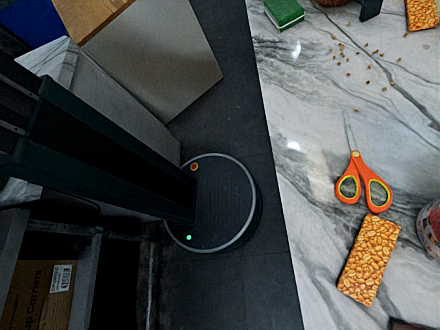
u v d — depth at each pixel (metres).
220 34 1.999
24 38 1.728
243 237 1.116
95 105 0.977
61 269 0.834
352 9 0.494
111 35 1.184
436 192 0.326
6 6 1.513
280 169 0.416
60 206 1.066
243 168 1.175
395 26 0.445
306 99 0.451
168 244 1.414
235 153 1.509
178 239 1.148
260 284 1.176
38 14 1.581
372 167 0.366
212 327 1.176
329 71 0.457
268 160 1.414
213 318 1.190
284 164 0.417
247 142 1.510
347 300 0.315
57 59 0.865
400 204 0.335
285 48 0.516
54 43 0.926
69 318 0.819
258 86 1.651
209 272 1.283
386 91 0.404
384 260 0.306
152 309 1.312
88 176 0.616
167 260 1.392
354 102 0.416
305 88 0.461
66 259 0.924
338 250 0.340
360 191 0.353
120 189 0.720
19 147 0.468
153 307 1.315
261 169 1.407
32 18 1.602
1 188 0.667
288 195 0.394
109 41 1.198
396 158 0.359
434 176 0.334
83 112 0.623
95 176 0.637
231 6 2.091
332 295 0.322
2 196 0.663
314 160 0.401
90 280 0.856
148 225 1.527
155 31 1.288
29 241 0.956
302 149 0.416
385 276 0.311
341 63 0.454
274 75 0.498
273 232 1.248
